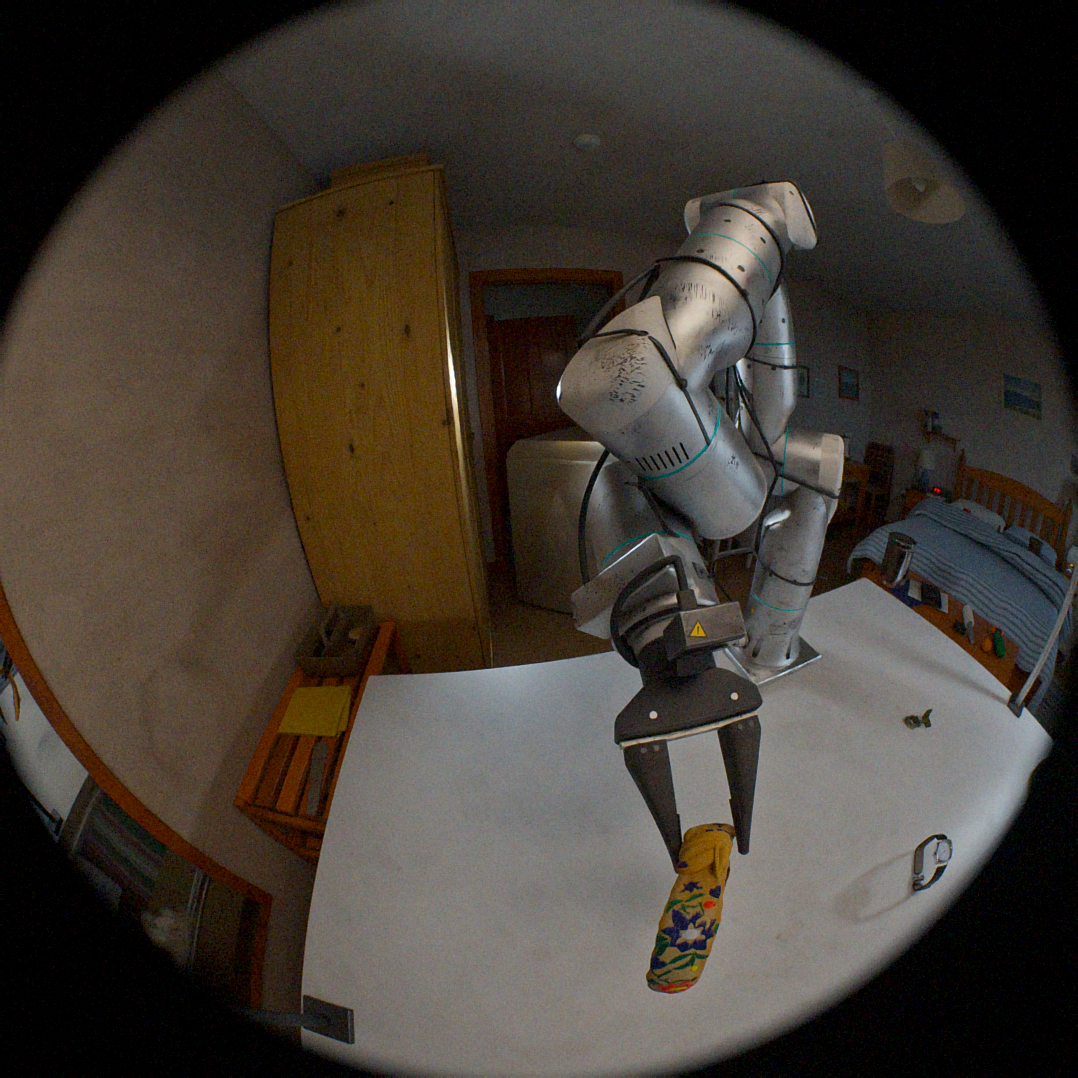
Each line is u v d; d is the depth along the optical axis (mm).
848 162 393
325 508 1012
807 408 2411
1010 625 381
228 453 682
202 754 403
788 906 151
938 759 195
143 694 307
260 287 708
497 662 1684
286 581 941
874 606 623
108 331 217
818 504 433
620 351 212
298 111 346
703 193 1140
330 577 1093
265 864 398
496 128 745
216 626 580
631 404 218
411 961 155
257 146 366
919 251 641
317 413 909
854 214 741
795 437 444
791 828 255
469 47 271
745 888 203
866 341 2211
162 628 405
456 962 162
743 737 191
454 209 1428
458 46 259
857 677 451
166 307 357
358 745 477
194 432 541
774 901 167
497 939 197
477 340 1992
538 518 1869
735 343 229
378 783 411
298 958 236
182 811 270
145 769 236
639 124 677
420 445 991
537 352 3144
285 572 942
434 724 533
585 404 229
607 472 371
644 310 223
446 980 136
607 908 229
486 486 2344
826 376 2320
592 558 1792
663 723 209
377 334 859
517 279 1894
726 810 321
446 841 330
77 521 216
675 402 219
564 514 1785
